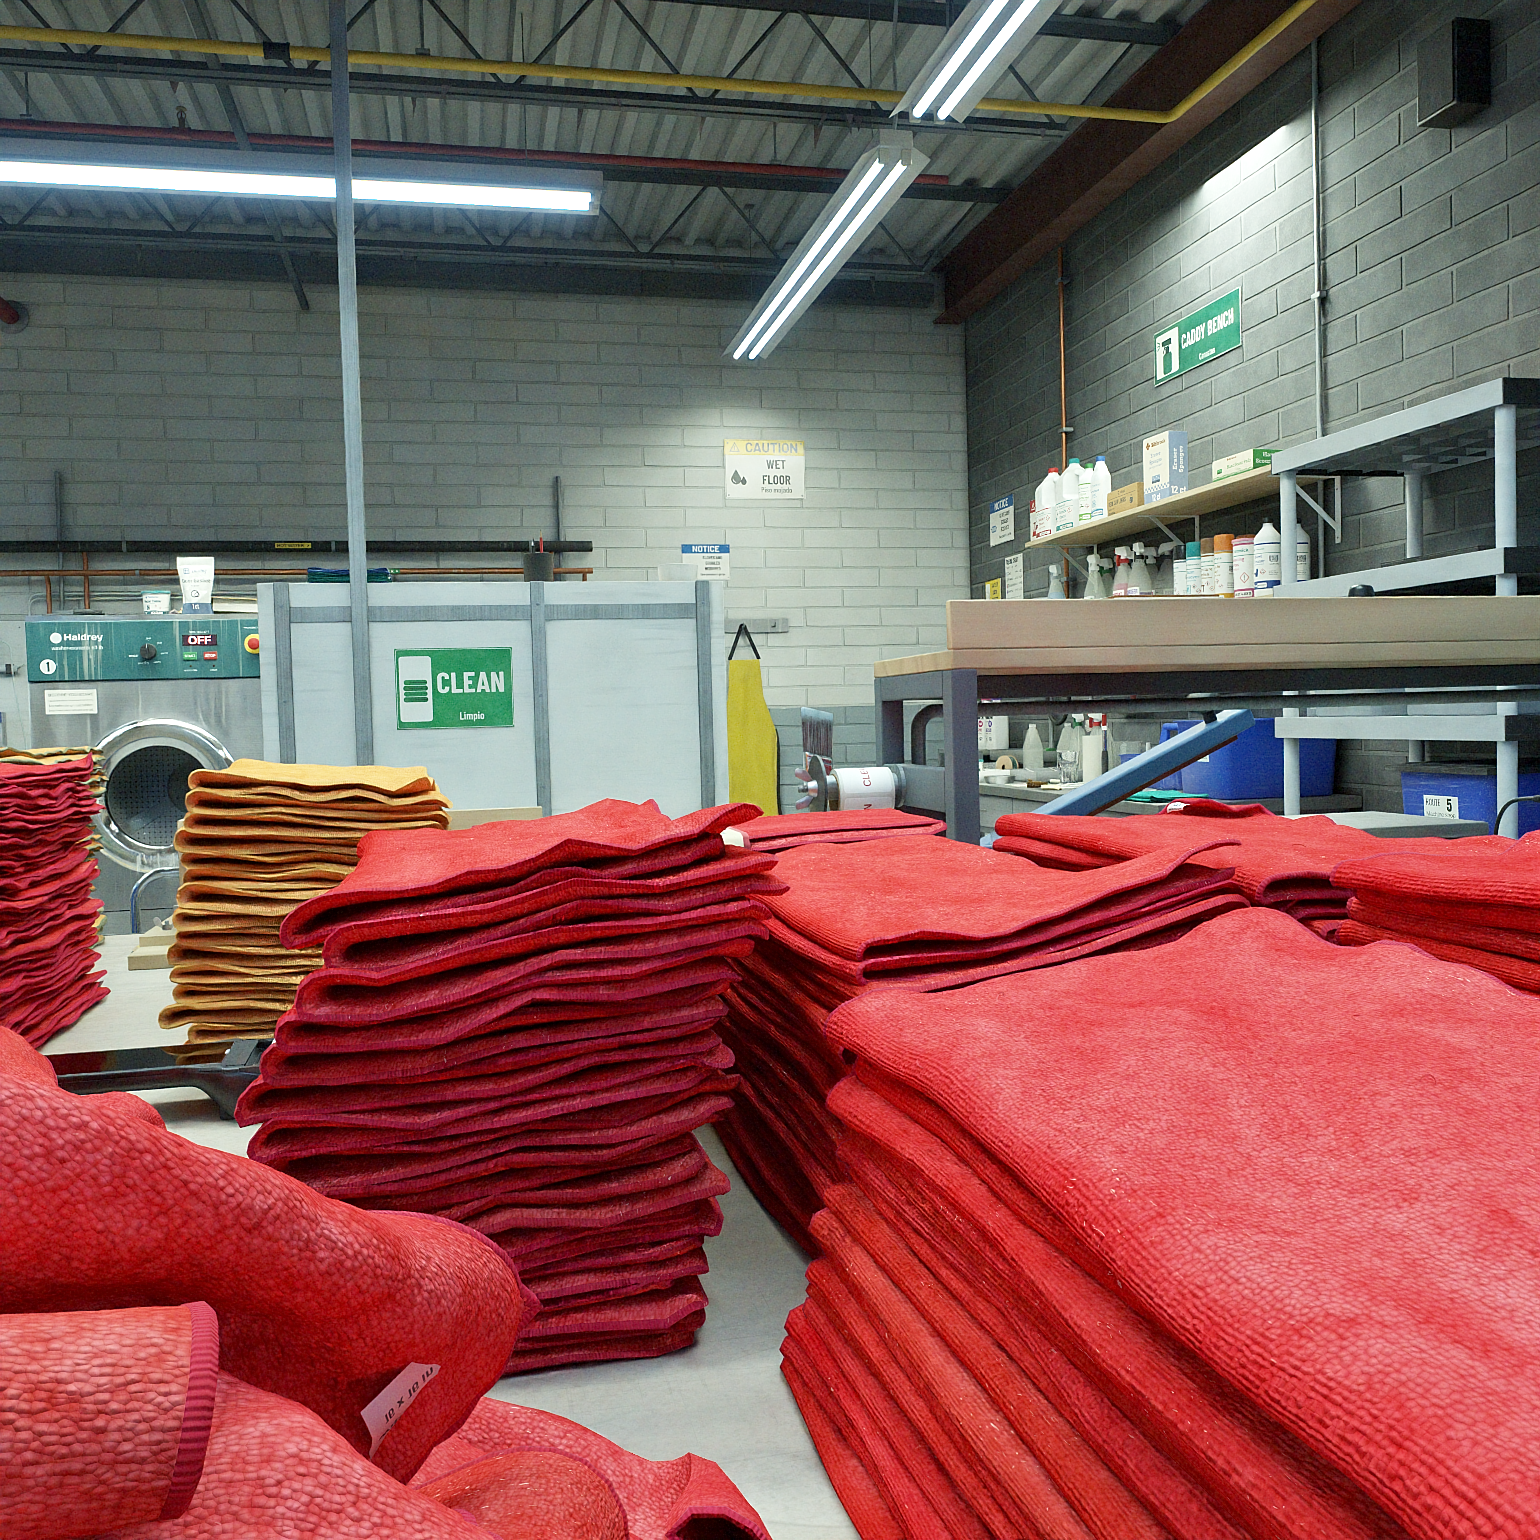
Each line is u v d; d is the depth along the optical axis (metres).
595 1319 0.577
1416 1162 0.328
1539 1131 0.339
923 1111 0.493
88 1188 0.262
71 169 4.223
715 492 6.920
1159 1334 0.328
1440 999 0.457
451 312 6.608
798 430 7.004
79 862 1.332
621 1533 0.370
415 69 4.992
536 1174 0.579
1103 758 5.112
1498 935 0.527
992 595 6.929
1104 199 5.449
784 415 6.984
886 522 7.121
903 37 4.832
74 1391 0.207
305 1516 0.251
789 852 0.986
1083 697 5.974
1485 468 3.588
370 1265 0.309
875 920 0.676
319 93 5.150
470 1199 0.570
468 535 6.661
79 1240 0.264
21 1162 0.254
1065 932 0.624
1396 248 3.893
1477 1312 0.260
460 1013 0.568
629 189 6.186
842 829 1.084
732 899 0.602
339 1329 0.314
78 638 4.883
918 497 7.154
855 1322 0.502
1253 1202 0.328
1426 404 3.124
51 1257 0.263
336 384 6.504
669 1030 0.584
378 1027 0.564
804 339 6.994
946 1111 0.462
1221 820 0.986
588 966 0.577
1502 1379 0.234
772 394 6.966
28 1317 0.220
